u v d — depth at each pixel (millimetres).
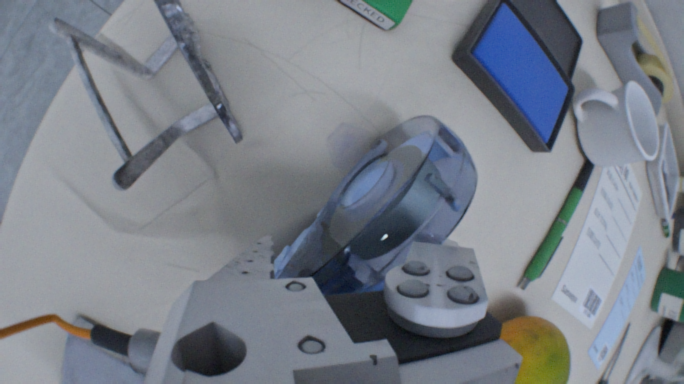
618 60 214
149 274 133
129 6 117
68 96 113
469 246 183
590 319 245
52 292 117
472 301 54
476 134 177
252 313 55
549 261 197
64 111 114
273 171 146
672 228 338
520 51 167
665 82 189
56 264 117
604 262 240
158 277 135
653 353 343
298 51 144
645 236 281
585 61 210
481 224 185
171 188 134
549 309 218
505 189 188
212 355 51
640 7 211
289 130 147
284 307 58
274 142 145
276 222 149
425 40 163
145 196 130
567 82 184
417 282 60
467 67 164
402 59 160
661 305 301
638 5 212
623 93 156
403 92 161
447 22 166
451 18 166
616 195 237
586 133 194
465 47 156
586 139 196
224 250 143
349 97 153
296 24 142
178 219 136
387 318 62
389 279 64
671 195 280
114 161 124
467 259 75
